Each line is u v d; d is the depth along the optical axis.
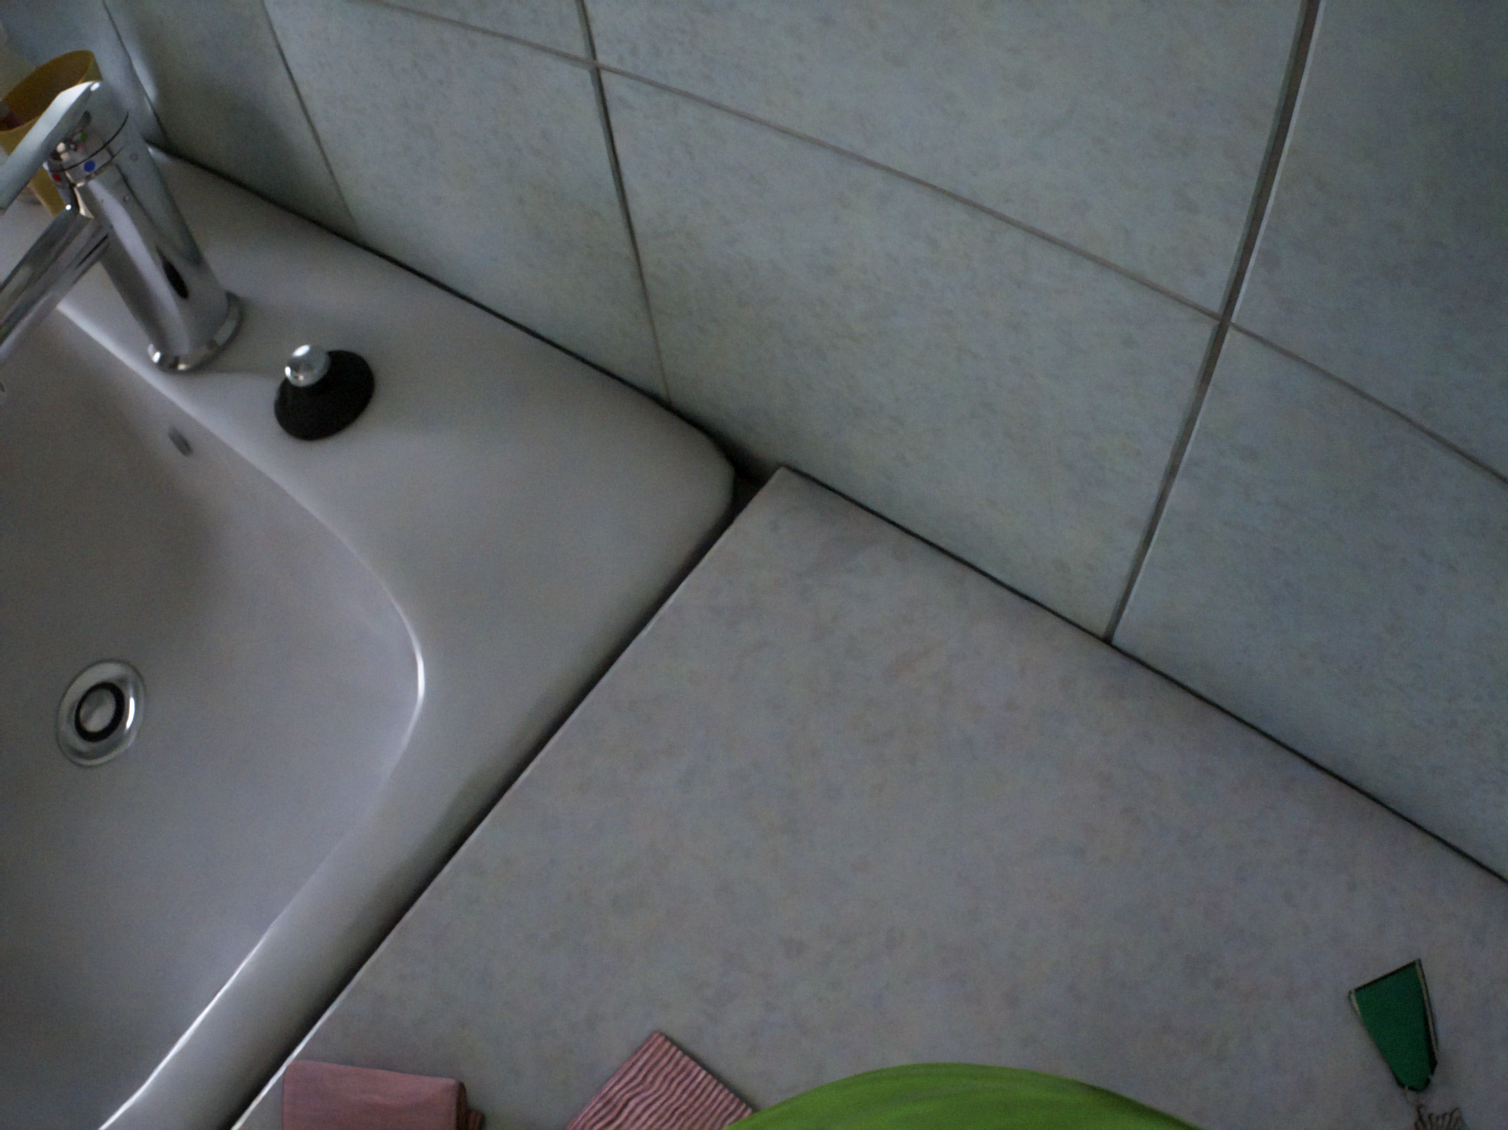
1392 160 0.192
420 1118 0.320
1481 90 0.165
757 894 0.362
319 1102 0.323
